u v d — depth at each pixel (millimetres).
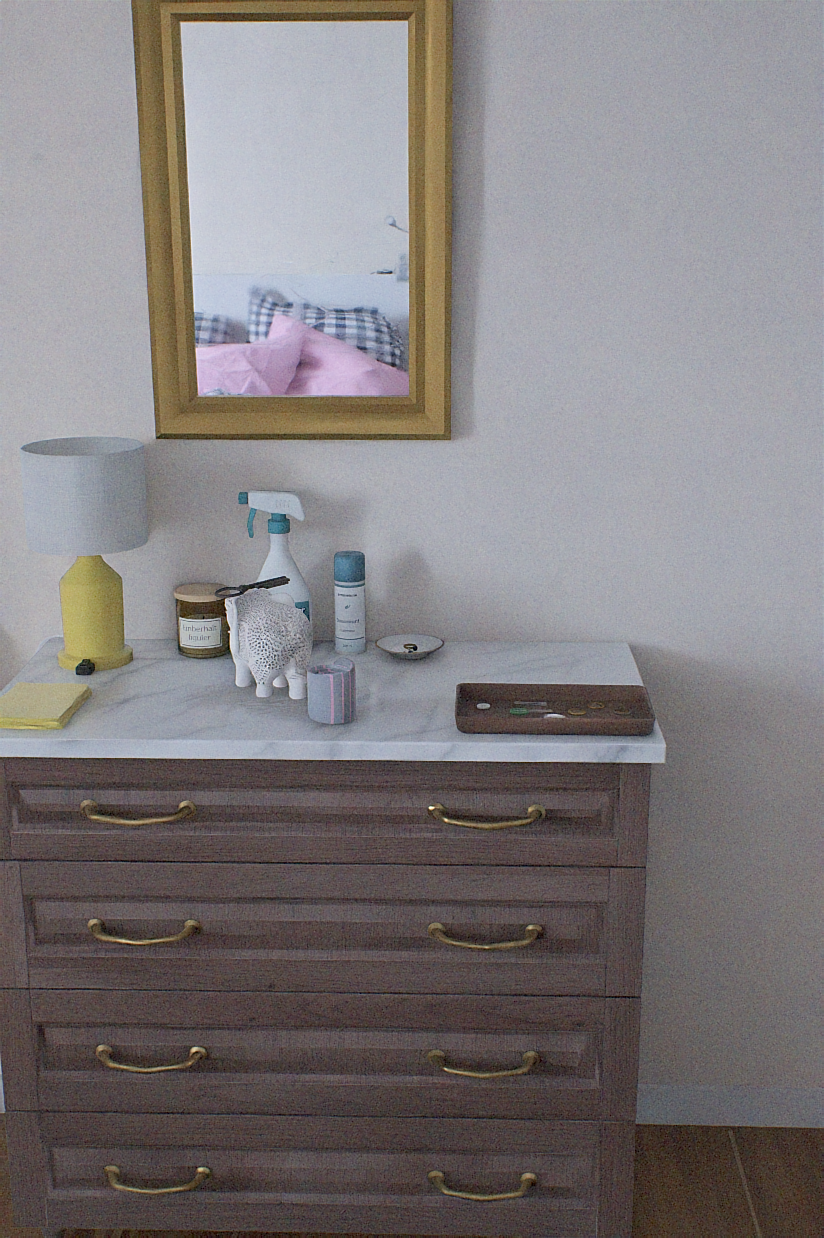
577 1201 2086
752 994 2475
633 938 1969
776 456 2233
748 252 2155
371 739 1897
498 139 2125
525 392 2220
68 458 2056
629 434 2231
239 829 1951
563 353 2203
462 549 2288
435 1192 2093
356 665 2196
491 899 1961
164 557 2308
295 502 2201
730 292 2171
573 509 2265
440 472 2257
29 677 2147
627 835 1930
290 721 1963
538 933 1973
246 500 2202
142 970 2007
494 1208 2088
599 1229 2091
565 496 2260
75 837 1958
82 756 1907
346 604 2227
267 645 2013
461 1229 2099
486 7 2079
